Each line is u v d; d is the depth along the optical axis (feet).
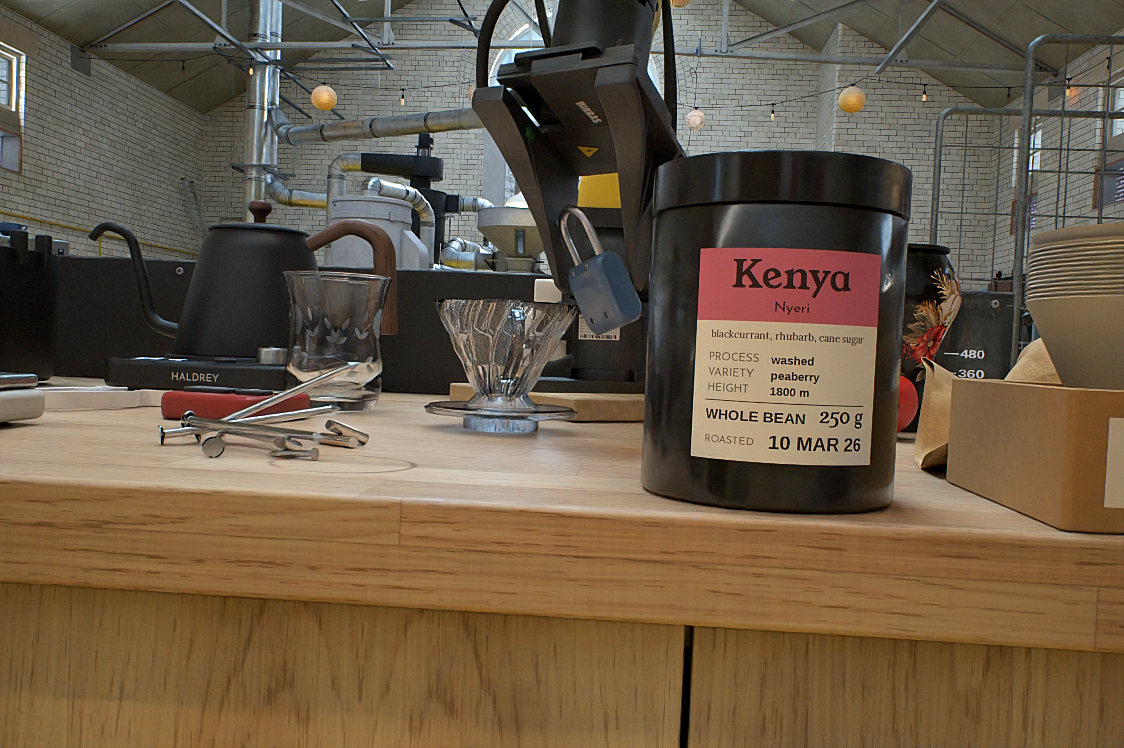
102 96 46.580
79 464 1.308
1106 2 35.146
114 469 1.277
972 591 1.111
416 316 3.387
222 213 57.370
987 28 41.660
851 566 1.120
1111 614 1.101
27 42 40.776
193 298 2.889
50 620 1.258
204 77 52.957
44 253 2.852
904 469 1.694
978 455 1.399
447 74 56.189
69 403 2.105
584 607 1.143
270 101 47.019
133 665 1.252
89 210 45.938
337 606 1.231
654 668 1.205
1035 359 1.765
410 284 3.385
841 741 1.192
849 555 1.120
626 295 1.810
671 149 1.830
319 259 57.050
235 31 49.854
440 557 1.153
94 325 3.469
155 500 1.175
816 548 1.122
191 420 1.587
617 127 1.703
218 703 1.246
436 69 56.224
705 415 1.186
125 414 2.087
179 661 1.248
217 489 1.172
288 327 2.875
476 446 1.758
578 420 2.406
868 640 1.186
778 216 1.148
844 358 1.158
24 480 1.188
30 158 41.356
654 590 1.137
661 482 1.242
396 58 56.366
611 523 1.138
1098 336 1.233
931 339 2.601
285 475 1.292
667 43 2.915
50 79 42.480
